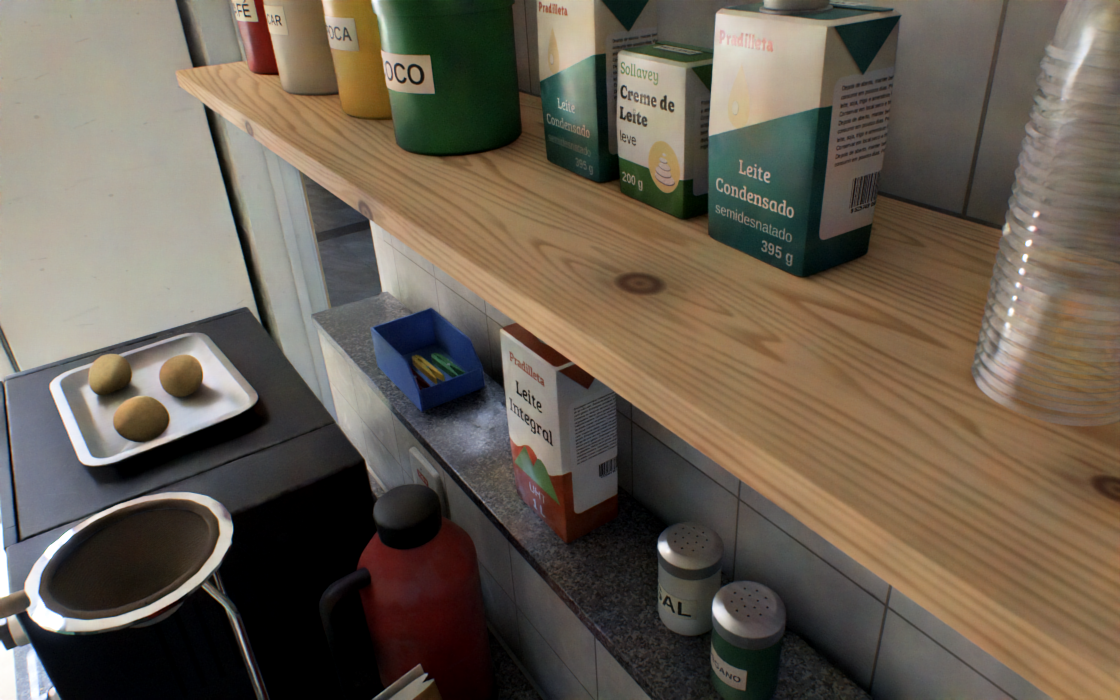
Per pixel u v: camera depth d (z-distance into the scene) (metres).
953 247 0.401
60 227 1.972
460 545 0.755
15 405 0.923
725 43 0.371
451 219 0.469
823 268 0.379
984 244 0.403
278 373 0.961
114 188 2.009
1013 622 0.202
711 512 0.730
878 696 0.617
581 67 0.489
